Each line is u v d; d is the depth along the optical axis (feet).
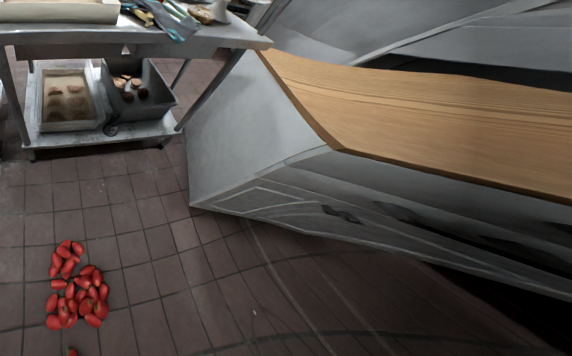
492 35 2.610
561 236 1.267
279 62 2.107
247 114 2.302
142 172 3.536
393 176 1.247
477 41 2.649
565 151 1.312
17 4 1.277
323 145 1.286
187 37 1.454
